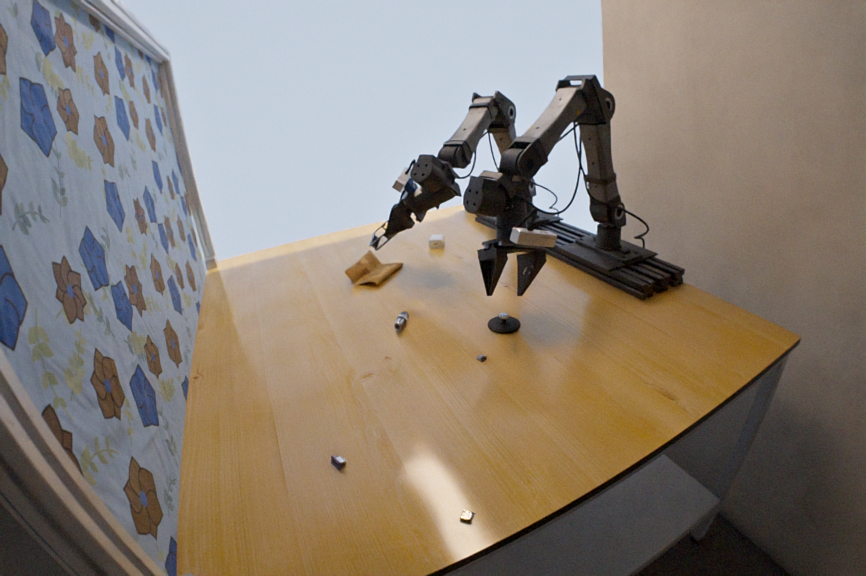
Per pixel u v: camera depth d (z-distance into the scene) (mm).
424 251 1294
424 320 911
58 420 289
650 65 965
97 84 541
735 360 659
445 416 636
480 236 1372
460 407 651
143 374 535
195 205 1305
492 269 826
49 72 371
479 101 1052
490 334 835
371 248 1367
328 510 492
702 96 858
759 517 934
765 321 752
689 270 1049
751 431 797
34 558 322
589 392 647
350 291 1082
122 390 448
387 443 594
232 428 641
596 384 662
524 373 712
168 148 1083
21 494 196
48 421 273
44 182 349
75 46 452
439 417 635
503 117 1091
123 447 401
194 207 1298
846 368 675
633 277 911
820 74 585
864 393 639
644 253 1014
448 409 650
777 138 718
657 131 1020
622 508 950
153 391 556
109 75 606
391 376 741
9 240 272
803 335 767
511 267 1123
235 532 461
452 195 988
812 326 742
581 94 795
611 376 675
